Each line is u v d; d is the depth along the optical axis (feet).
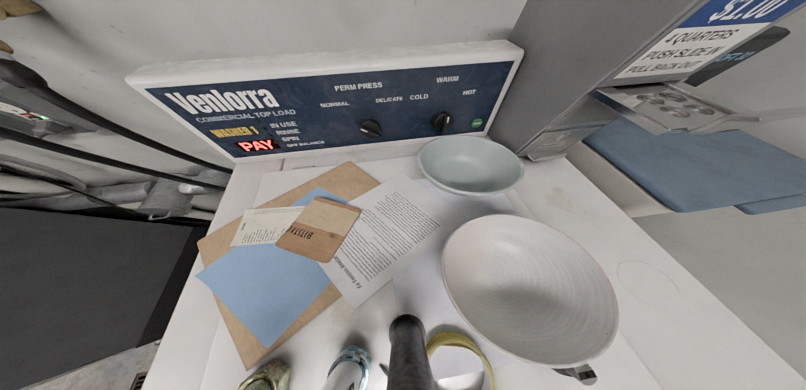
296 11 0.942
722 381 0.559
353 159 1.144
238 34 0.997
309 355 0.562
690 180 0.888
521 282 0.645
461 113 1.063
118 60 1.027
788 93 1.019
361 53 0.815
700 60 0.576
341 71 0.777
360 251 0.735
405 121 1.051
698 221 1.421
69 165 1.767
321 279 0.675
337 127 1.015
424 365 0.375
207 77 0.723
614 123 1.167
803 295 1.102
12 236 1.725
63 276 1.934
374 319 0.614
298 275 0.686
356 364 0.494
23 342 1.667
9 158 1.389
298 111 0.899
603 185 1.087
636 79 0.617
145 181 2.227
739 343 0.611
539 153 1.079
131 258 2.447
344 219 0.807
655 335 0.625
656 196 0.883
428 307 0.631
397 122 1.048
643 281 0.723
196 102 0.792
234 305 0.632
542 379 0.527
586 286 0.527
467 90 0.942
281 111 0.886
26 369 1.654
